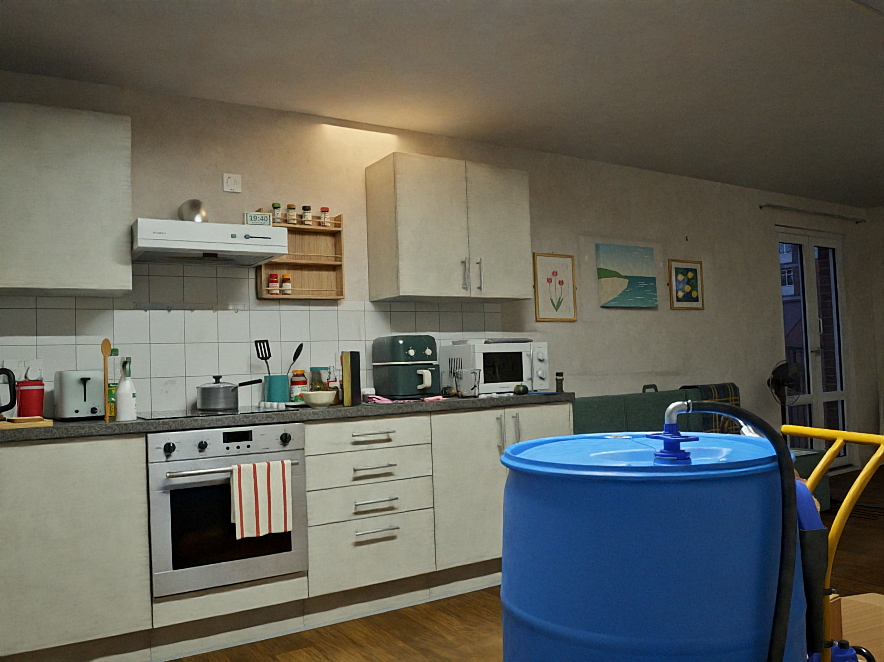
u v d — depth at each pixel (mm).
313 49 2852
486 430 3359
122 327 3070
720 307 5234
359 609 3037
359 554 2982
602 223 4640
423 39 2803
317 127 3618
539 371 3734
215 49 2808
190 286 3234
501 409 3412
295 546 2813
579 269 4508
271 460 2784
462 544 3253
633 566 1041
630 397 4398
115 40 2680
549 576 1116
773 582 1060
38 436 2359
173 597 2581
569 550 1093
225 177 3345
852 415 6215
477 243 3695
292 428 2836
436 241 3563
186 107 3274
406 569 3095
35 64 2843
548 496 1135
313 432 2907
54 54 2765
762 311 5509
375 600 3079
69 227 2688
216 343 3282
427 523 3163
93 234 2733
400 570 3079
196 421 2640
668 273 4951
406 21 2647
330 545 2917
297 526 2823
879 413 6391
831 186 5536
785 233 5811
